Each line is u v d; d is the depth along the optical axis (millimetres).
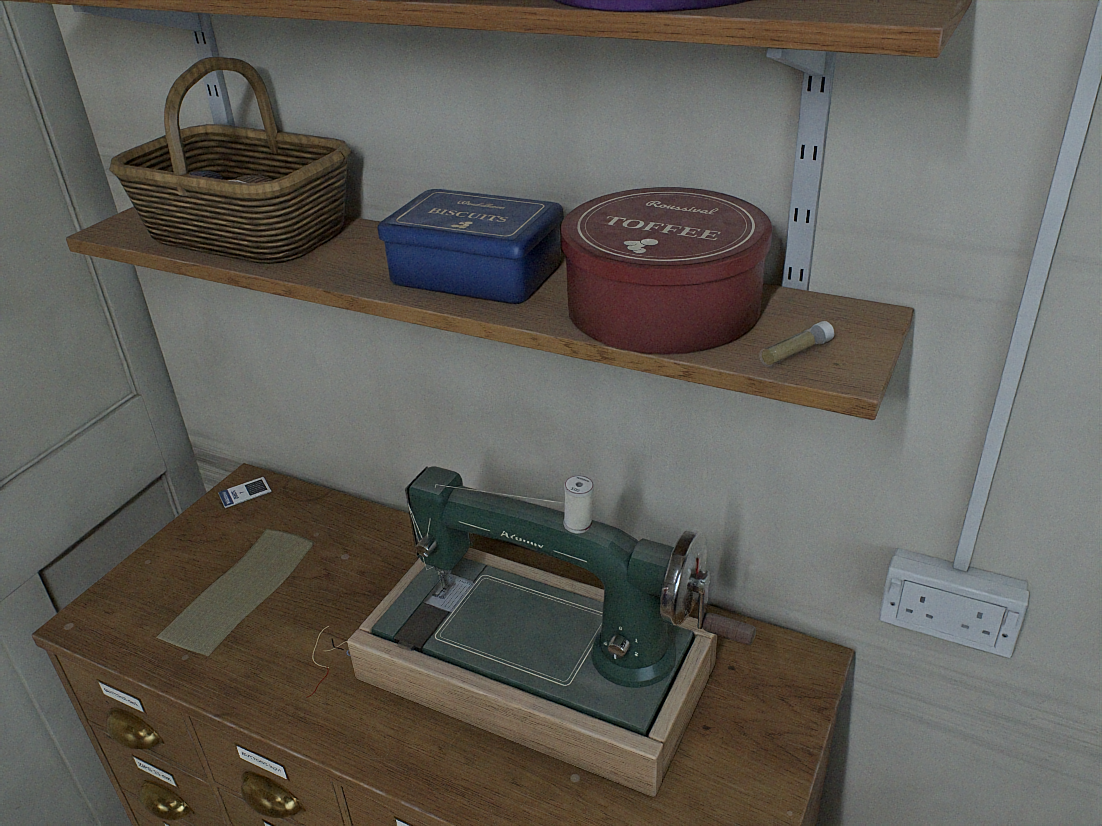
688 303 851
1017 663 1120
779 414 1090
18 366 1393
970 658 1148
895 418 1025
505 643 1132
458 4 786
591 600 1185
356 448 1473
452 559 1139
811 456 1100
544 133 1038
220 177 1190
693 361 871
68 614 1314
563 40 972
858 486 1092
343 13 840
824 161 916
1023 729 1168
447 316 972
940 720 1221
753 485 1160
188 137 1211
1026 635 1094
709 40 708
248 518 1471
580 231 905
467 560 1259
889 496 1080
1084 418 932
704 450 1166
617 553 1010
